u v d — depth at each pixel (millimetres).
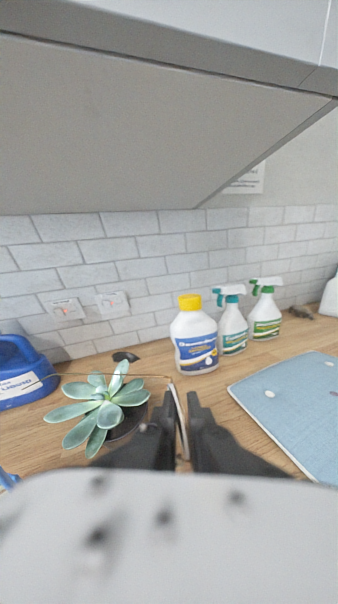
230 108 149
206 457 62
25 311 411
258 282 410
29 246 361
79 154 185
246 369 376
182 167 235
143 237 424
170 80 120
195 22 95
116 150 185
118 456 59
